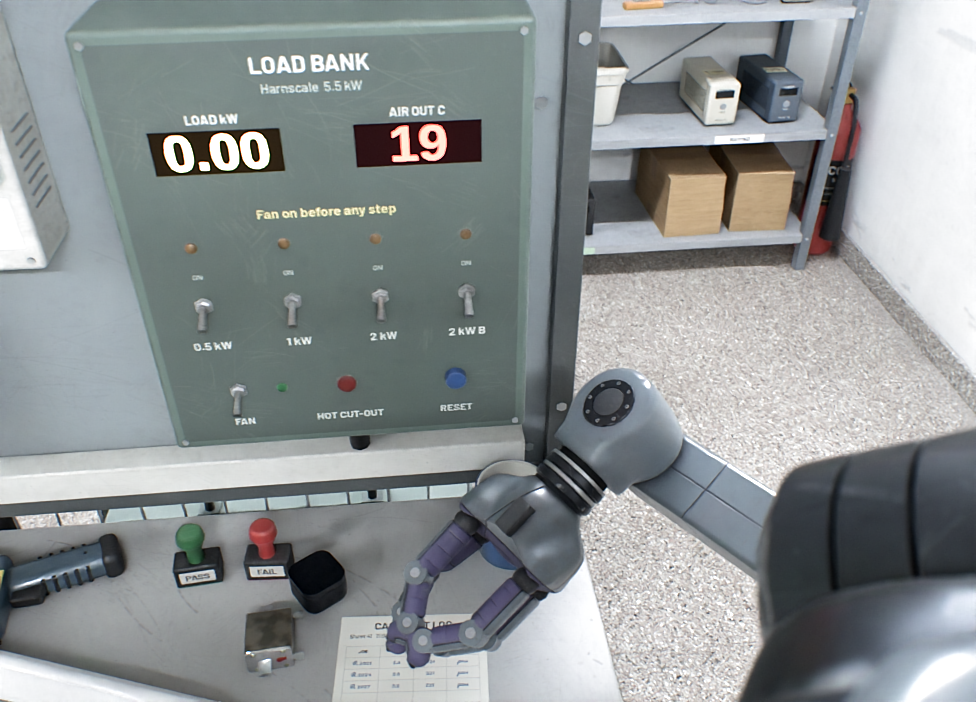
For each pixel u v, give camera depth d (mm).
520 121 696
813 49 3200
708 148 3390
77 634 902
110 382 915
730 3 2652
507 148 708
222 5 679
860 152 3047
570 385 957
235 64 649
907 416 2484
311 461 959
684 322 2872
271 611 888
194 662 874
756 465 2328
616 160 3383
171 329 778
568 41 739
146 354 899
